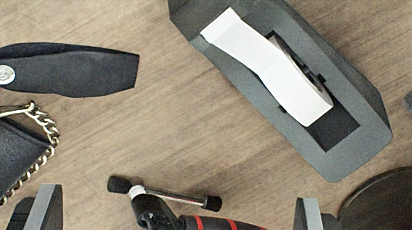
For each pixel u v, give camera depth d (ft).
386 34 1.729
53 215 0.884
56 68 1.559
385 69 1.787
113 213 1.855
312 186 1.953
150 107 1.699
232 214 1.947
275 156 1.866
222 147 1.812
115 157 1.758
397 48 1.759
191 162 1.817
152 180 1.822
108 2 1.529
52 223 0.881
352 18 1.683
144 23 1.575
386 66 1.782
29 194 1.764
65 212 1.819
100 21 1.549
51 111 1.647
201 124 1.758
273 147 1.848
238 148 1.825
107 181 1.793
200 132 1.771
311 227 0.867
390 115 1.873
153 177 1.818
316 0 1.636
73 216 1.832
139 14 1.560
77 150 1.722
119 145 1.740
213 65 1.672
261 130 1.809
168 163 1.803
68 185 1.774
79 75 1.581
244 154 1.840
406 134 1.922
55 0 1.501
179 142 1.774
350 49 1.731
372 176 1.981
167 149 1.778
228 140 1.804
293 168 1.902
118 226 1.883
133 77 1.631
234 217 1.954
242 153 1.837
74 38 1.558
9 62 1.527
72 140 1.703
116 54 1.581
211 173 1.851
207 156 1.818
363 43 1.729
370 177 1.981
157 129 1.738
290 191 1.946
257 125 1.797
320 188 1.964
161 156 1.786
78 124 1.682
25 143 1.620
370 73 1.783
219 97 1.726
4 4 1.482
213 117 1.755
